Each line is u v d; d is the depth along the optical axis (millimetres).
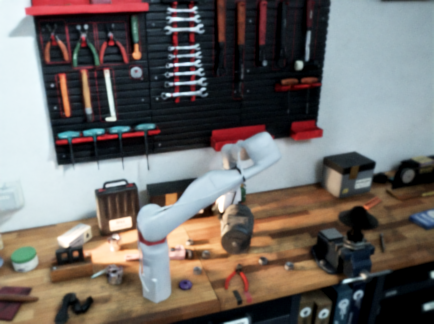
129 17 1490
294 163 2013
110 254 1528
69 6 1348
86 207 1782
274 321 1423
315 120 1910
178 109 1691
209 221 1737
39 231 1686
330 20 1758
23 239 1632
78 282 1380
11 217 1700
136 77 1587
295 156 1998
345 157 1951
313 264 1449
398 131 2126
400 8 1833
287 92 1807
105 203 1584
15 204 1590
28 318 1227
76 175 1709
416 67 1994
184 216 1178
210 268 1440
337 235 1453
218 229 1677
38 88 1524
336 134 2017
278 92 1795
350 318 1588
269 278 1383
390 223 1693
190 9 1527
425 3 1859
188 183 1759
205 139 1783
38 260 1499
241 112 1781
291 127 1888
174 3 1484
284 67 1706
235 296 1303
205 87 1686
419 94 2068
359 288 1533
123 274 1417
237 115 1781
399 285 1552
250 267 1441
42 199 1708
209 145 1801
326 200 1892
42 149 1623
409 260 1458
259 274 1404
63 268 1369
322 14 1713
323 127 1977
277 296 1330
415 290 1598
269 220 1736
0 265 1444
